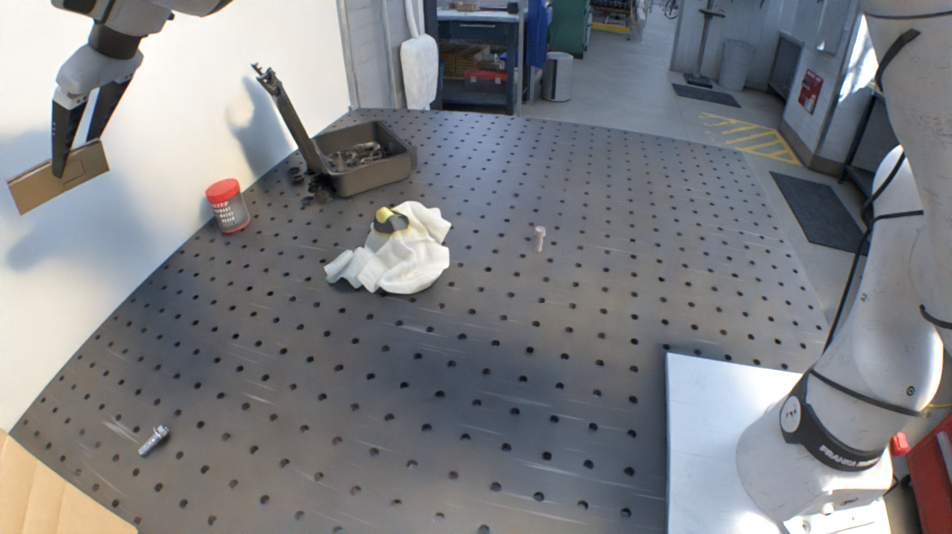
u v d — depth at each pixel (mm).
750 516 375
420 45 1949
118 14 271
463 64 4019
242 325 636
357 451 478
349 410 522
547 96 3938
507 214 851
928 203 170
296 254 772
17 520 208
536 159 1041
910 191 223
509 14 2972
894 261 244
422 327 628
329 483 446
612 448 471
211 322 641
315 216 870
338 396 538
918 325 244
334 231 825
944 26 110
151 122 674
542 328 621
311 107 1178
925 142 157
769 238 782
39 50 415
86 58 282
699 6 4538
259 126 985
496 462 466
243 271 739
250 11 842
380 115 1326
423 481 450
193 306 670
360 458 471
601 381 546
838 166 2838
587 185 939
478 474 456
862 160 2705
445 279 708
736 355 562
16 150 425
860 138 2520
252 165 993
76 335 584
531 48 3222
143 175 685
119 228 653
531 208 866
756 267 712
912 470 950
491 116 1281
